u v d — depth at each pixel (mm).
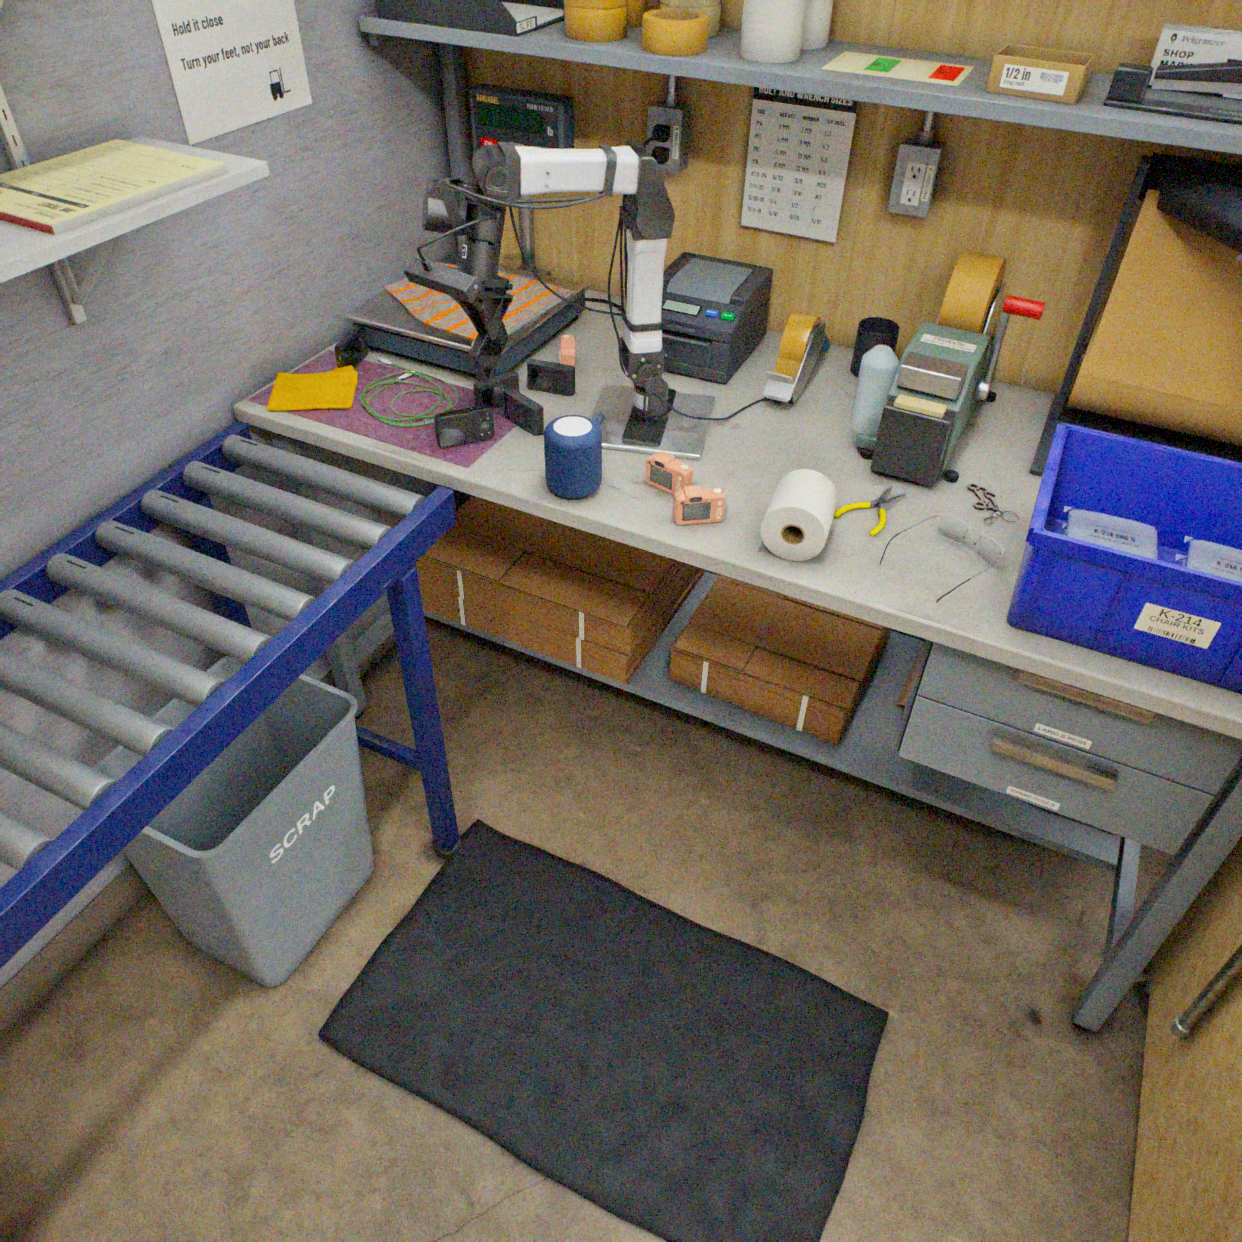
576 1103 1715
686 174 1984
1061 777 1501
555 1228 1576
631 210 1518
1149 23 1509
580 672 2298
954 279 1672
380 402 1829
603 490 1625
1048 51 1456
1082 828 1962
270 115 1699
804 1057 1780
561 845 2133
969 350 1621
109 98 1428
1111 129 1368
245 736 1950
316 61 1757
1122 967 1682
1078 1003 1831
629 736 2375
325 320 1987
